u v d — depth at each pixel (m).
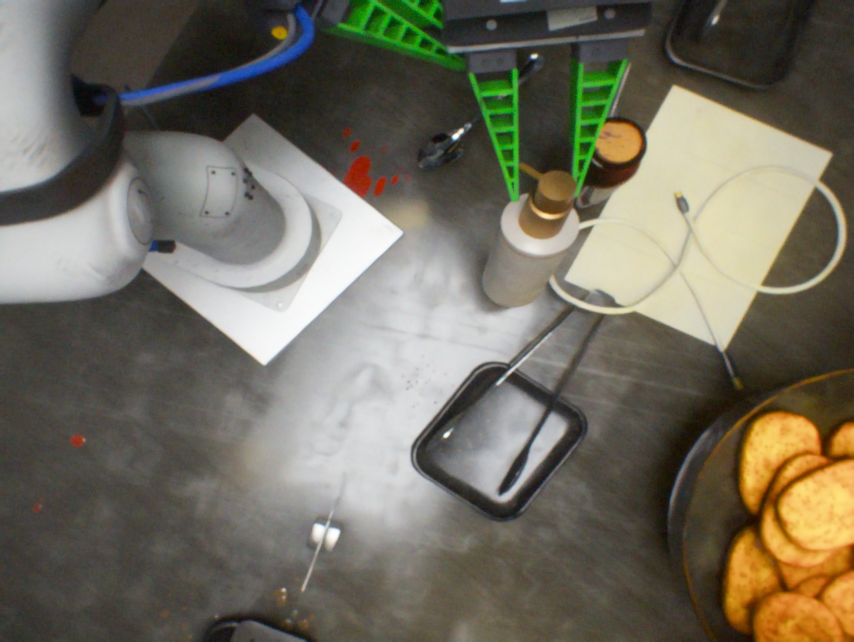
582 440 0.716
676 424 0.733
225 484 0.725
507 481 0.714
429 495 0.727
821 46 0.752
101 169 0.259
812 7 0.738
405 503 0.726
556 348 0.735
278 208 0.619
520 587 0.724
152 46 1.675
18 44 0.212
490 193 0.741
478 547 0.725
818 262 0.742
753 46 0.745
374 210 0.730
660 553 0.727
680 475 0.627
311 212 0.667
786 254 0.742
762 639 0.601
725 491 0.633
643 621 0.724
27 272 0.263
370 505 0.725
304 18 0.369
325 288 0.725
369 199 0.739
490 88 0.445
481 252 0.738
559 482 0.729
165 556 0.721
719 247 0.741
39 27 0.218
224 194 0.460
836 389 0.638
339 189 0.730
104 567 0.719
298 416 0.728
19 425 0.724
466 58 0.432
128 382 0.728
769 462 0.619
